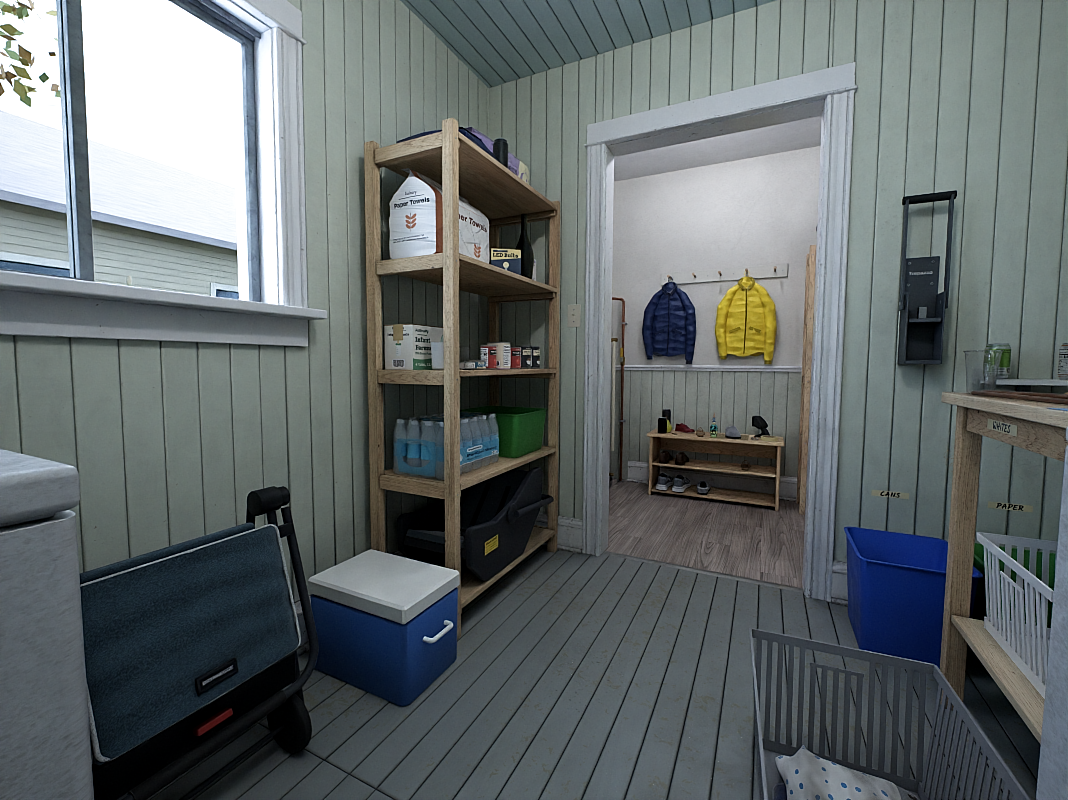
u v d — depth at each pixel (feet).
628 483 12.510
